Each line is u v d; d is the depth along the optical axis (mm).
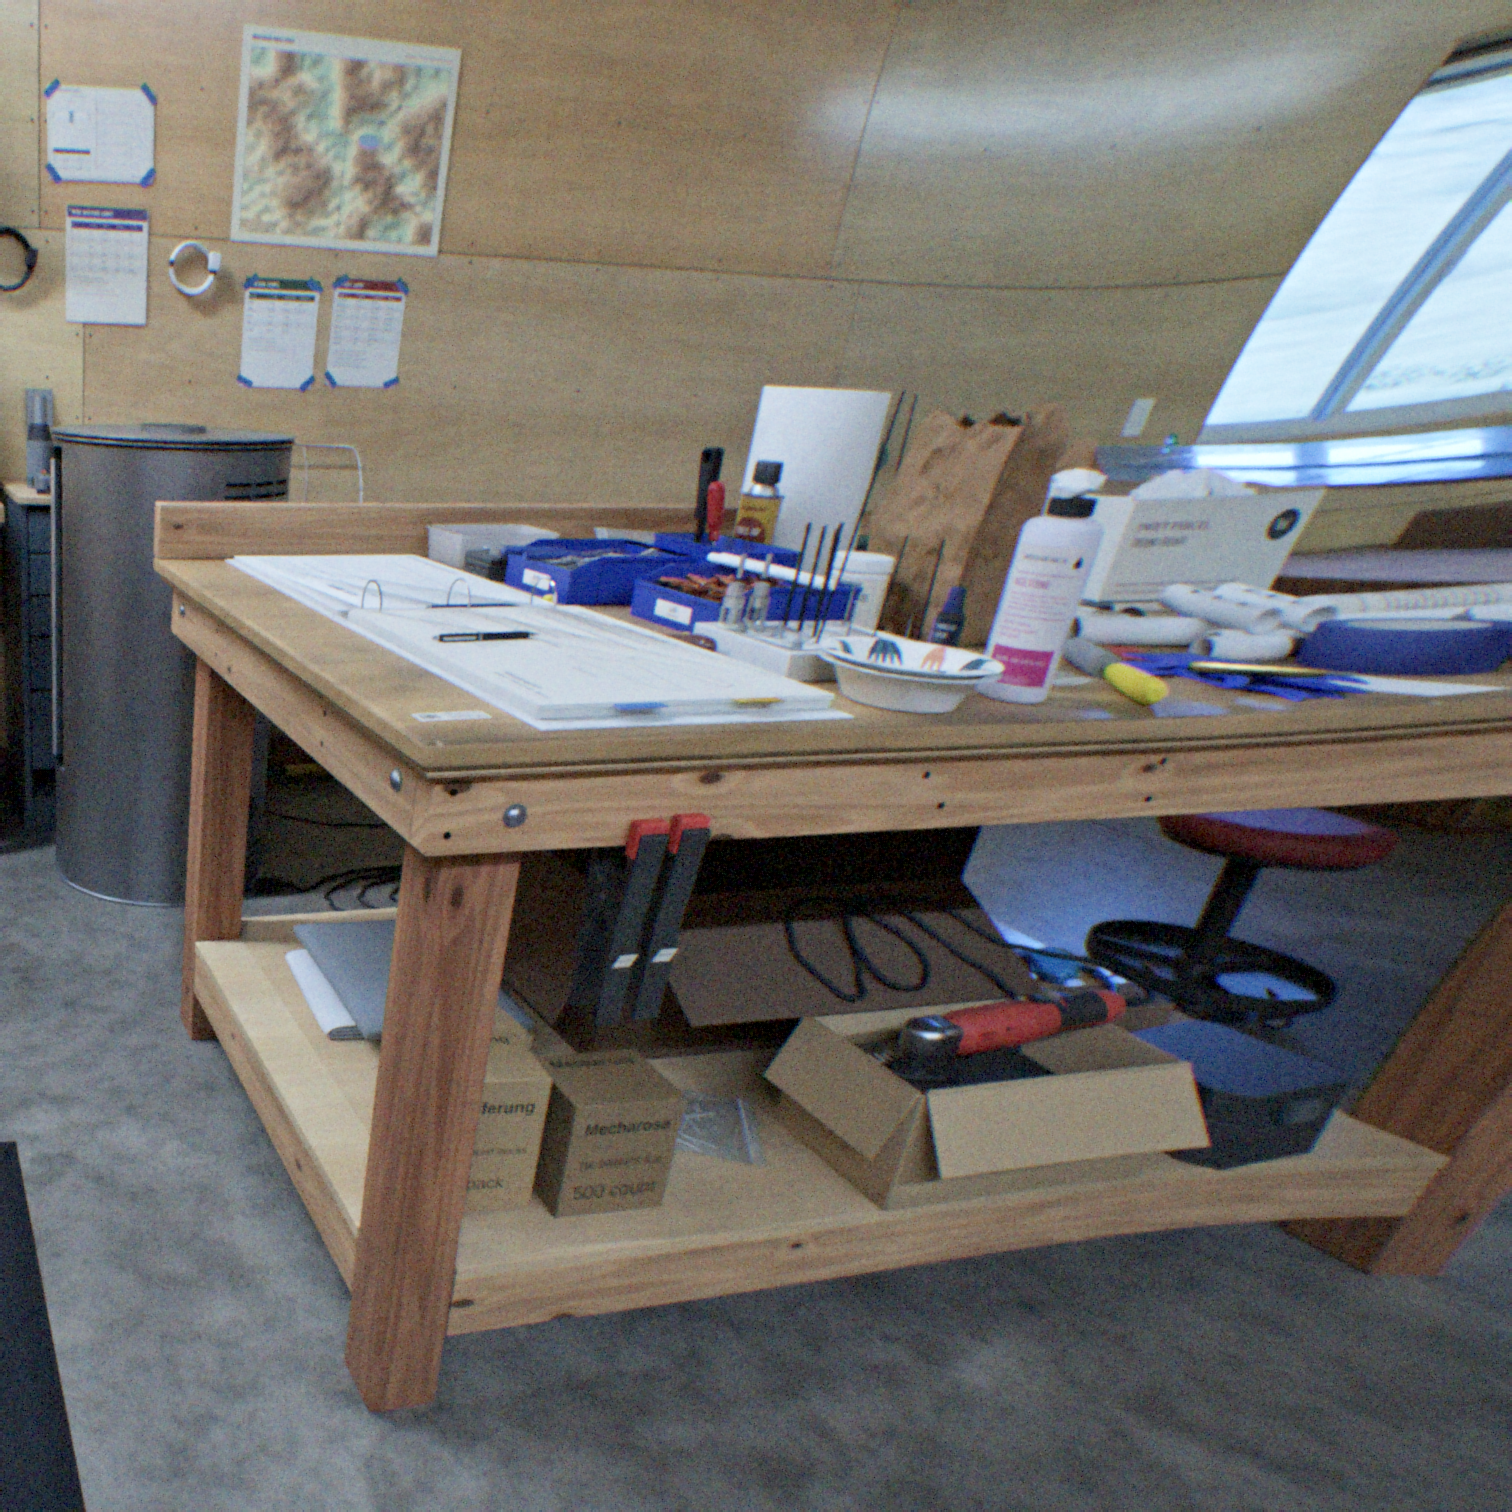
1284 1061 1747
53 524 2750
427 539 2158
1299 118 3886
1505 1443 1627
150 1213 1864
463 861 1227
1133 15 3643
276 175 3277
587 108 3387
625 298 3625
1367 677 1447
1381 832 2400
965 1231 1649
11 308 3265
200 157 3223
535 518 2188
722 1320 1703
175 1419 1509
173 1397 1540
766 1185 1632
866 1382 1604
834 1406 1564
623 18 3314
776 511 1854
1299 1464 1541
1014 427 1540
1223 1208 1752
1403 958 2905
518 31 3269
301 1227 1848
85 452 2569
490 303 3543
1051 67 3640
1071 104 3697
